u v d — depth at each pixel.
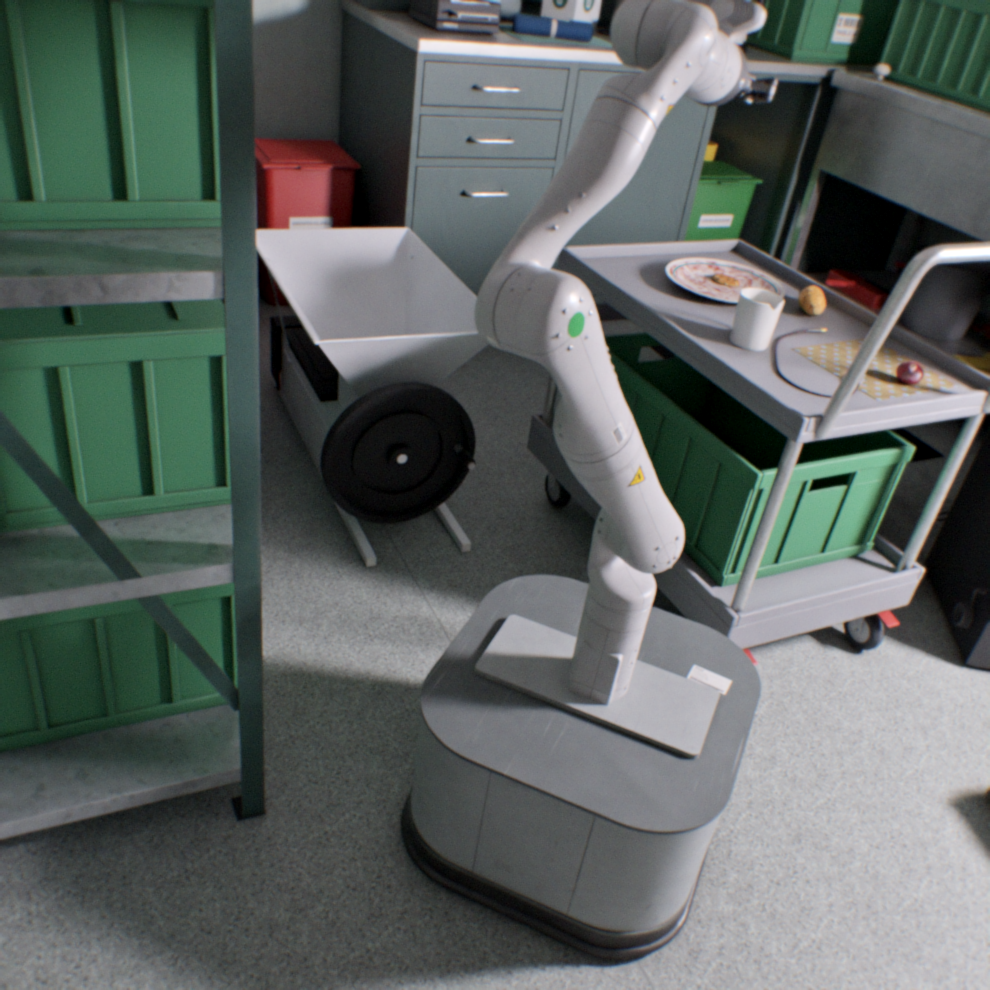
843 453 2.050
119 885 1.426
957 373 1.831
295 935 1.394
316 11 3.120
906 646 2.128
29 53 0.967
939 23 2.905
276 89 3.205
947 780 1.807
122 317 1.195
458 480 2.180
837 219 3.599
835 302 2.068
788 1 3.169
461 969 1.382
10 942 1.335
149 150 1.062
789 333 1.895
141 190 1.082
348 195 3.111
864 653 2.090
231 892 1.438
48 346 1.132
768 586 1.910
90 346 1.152
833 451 2.074
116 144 1.046
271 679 1.810
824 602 1.881
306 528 2.219
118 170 1.061
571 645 1.521
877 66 3.067
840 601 1.906
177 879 1.445
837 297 2.060
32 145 1.008
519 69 2.784
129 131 1.037
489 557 2.213
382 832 1.559
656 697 1.447
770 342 1.856
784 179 3.455
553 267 3.213
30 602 1.167
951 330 3.153
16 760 1.443
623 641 1.359
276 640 1.899
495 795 1.335
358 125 3.167
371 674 1.853
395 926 1.425
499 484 2.479
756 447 2.289
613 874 1.320
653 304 1.949
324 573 2.091
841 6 3.153
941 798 1.768
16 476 1.214
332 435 1.983
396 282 2.459
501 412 2.807
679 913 1.427
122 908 1.396
